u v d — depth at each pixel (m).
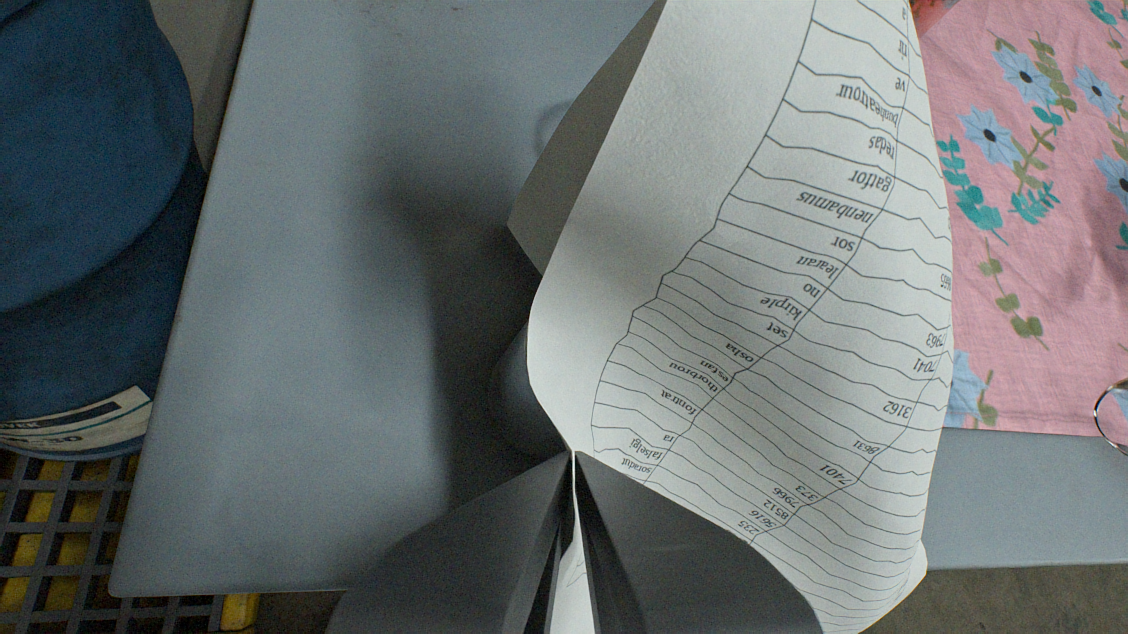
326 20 0.246
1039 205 0.361
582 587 0.170
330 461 0.182
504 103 0.259
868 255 0.115
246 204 0.205
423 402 0.198
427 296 0.213
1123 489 0.291
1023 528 0.261
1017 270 0.329
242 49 0.229
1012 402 0.287
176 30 0.689
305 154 0.219
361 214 0.217
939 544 0.243
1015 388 0.291
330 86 0.234
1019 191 0.360
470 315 0.216
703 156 0.102
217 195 0.203
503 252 0.230
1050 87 0.423
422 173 0.232
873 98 0.102
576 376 0.156
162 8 0.663
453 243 0.225
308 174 0.217
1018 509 0.264
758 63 0.093
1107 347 0.328
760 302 0.125
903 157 0.110
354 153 0.226
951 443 0.266
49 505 0.861
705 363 0.148
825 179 0.105
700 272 0.124
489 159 0.245
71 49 0.340
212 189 0.203
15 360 0.492
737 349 0.138
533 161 0.252
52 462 0.882
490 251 0.228
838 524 0.162
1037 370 0.302
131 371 0.608
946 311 0.133
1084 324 0.329
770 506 0.169
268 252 0.201
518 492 0.109
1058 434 0.291
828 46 0.095
